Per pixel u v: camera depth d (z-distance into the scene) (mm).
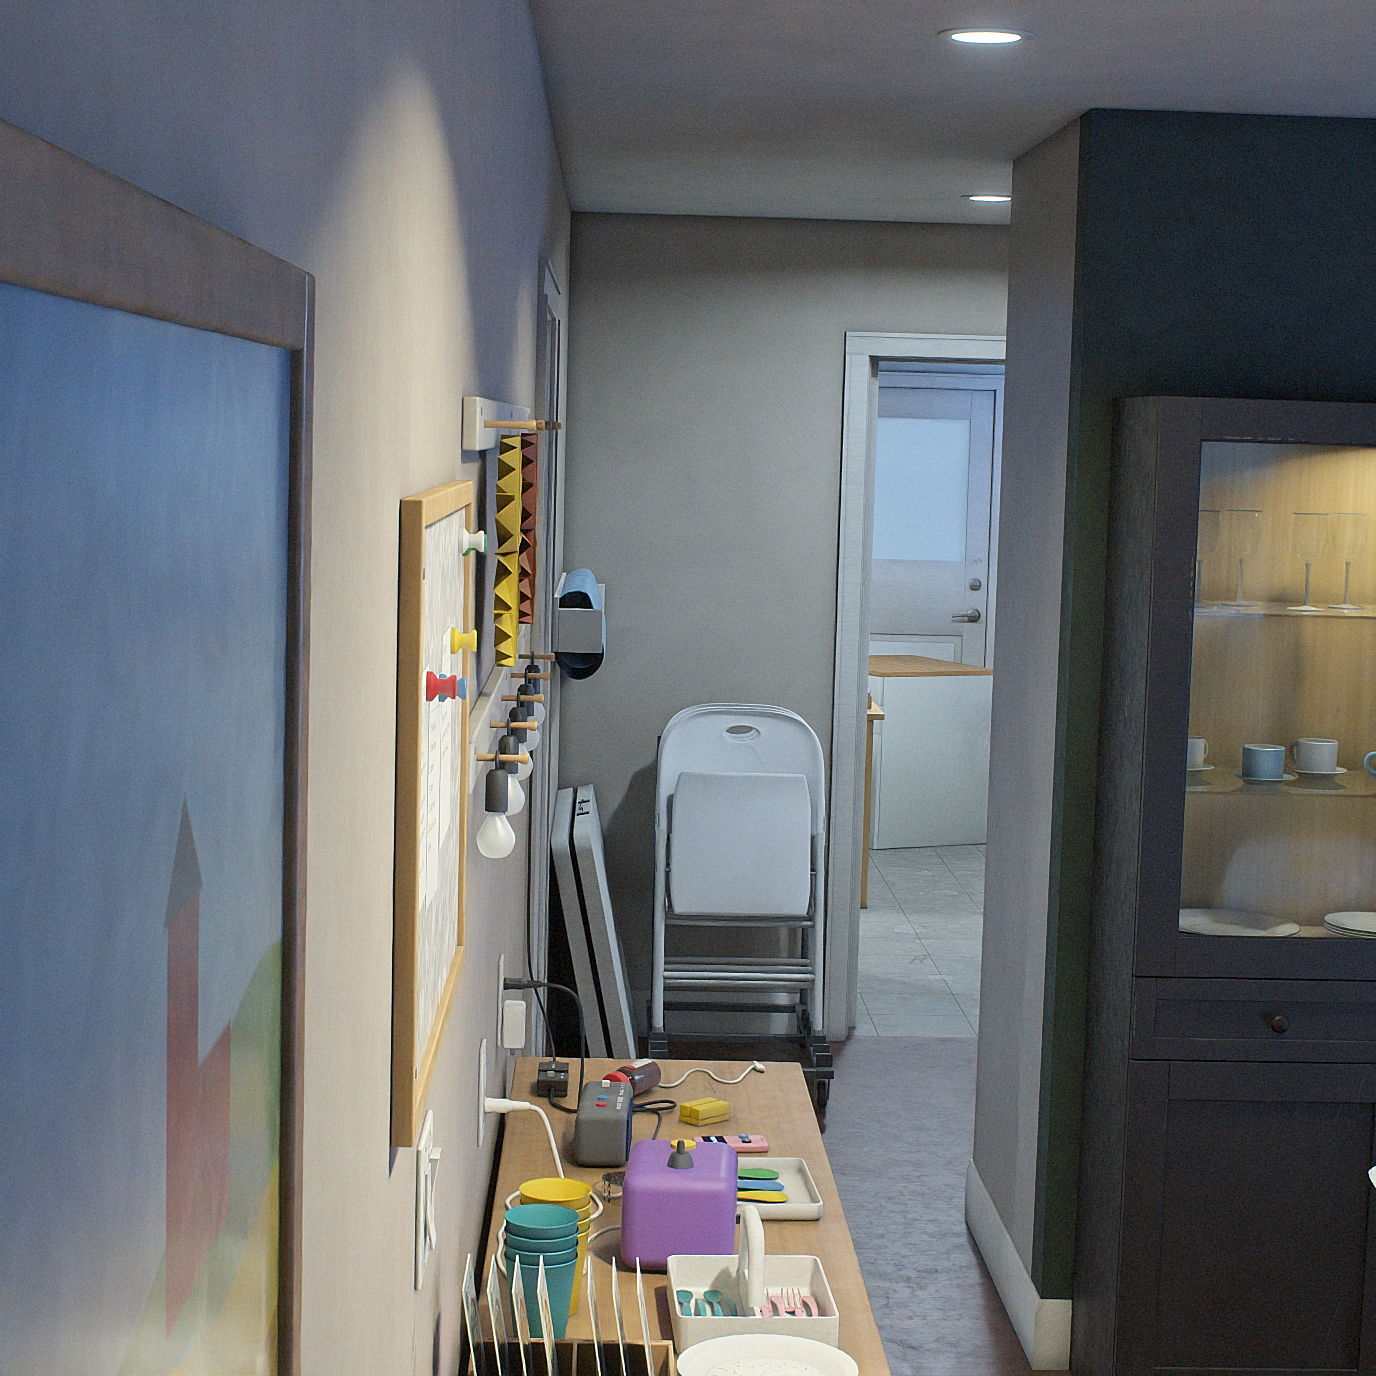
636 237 7367
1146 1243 4514
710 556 7469
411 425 1755
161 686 681
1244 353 4777
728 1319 2622
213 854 779
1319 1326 4547
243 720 837
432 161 1886
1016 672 5451
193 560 727
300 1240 988
